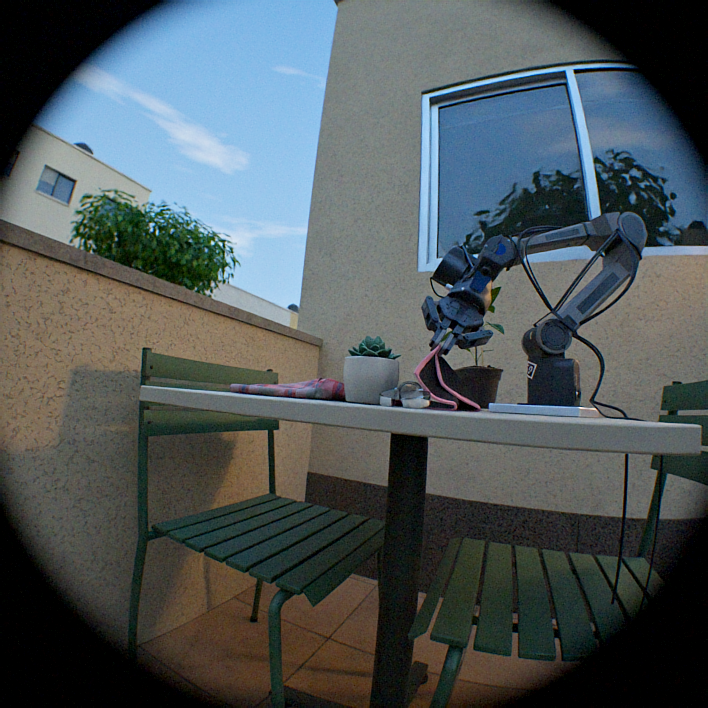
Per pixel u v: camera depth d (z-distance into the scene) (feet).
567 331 1.888
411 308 5.015
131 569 2.661
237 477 3.904
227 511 2.725
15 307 1.984
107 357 2.600
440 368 1.635
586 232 2.039
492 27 5.274
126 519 2.674
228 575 3.694
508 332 4.384
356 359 1.553
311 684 2.487
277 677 1.521
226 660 2.650
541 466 3.940
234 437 3.878
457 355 4.611
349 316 5.440
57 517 2.163
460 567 2.022
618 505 3.502
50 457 2.170
